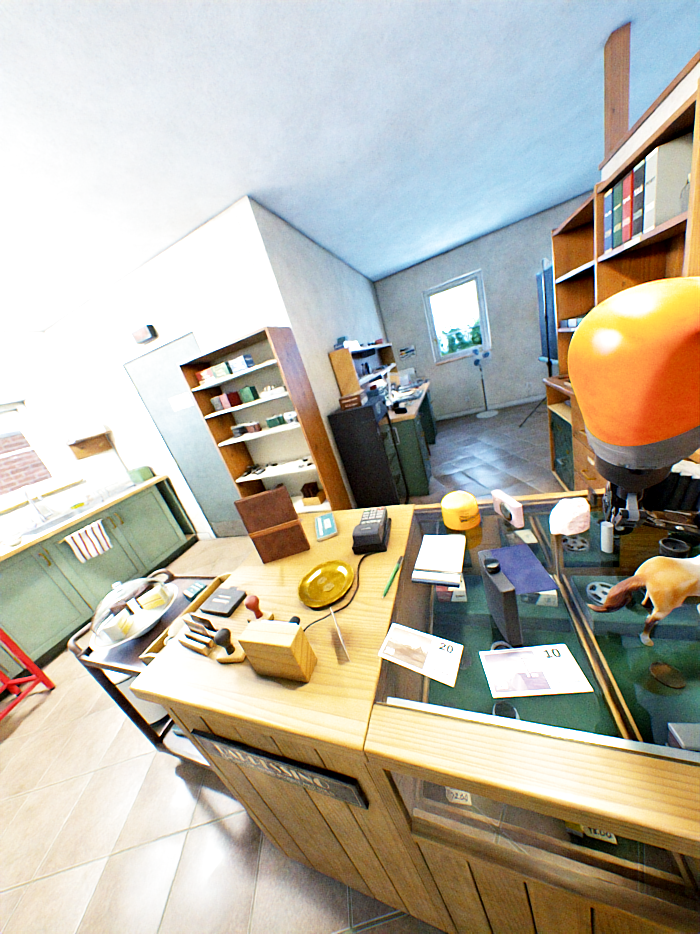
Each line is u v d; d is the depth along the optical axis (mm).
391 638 529
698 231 832
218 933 817
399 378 4360
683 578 362
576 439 1739
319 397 2247
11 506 2391
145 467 3048
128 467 3243
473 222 3399
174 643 677
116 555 2566
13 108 991
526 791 315
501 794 329
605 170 1628
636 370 221
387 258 3732
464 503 742
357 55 1163
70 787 1284
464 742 367
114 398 2857
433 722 395
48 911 951
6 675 1895
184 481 3047
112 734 1459
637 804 286
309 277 2427
